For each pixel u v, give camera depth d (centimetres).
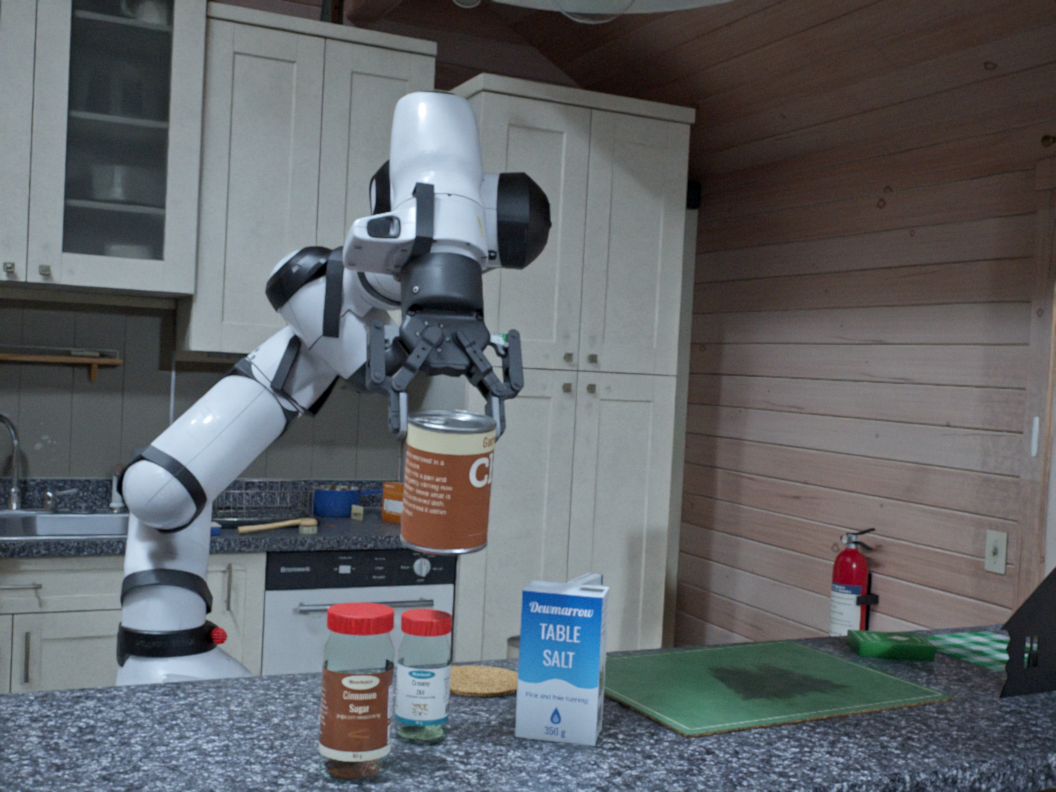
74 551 305.6
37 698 106.4
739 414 422.0
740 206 425.9
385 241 99.5
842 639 148.0
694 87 390.7
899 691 122.4
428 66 371.3
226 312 348.3
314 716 105.3
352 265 103.4
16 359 347.3
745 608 414.6
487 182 113.2
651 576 385.4
